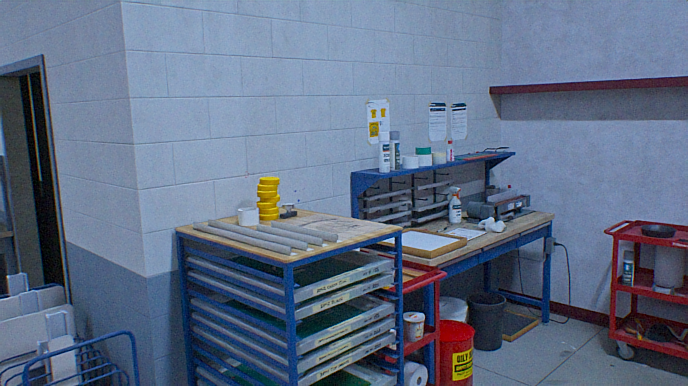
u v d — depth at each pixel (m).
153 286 2.464
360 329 2.398
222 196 2.684
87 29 2.546
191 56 2.499
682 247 3.216
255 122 2.787
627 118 3.873
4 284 4.583
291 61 2.921
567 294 4.367
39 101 4.058
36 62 3.120
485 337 3.765
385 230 2.303
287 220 2.570
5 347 2.729
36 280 4.129
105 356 2.734
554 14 4.147
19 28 3.317
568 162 4.220
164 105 2.426
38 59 3.087
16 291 2.969
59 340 2.492
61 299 3.105
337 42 3.152
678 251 3.485
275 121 2.879
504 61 4.493
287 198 2.984
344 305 2.504
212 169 2.630
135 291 2.547
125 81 2.320
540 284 4.525
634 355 3.556
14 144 3.945
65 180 3.069
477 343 3.805
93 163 2.719
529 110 4.393
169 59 2.424
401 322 2.416
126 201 2.483
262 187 2.558
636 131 3.842
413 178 3.779
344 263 2.457
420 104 3.769
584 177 4.147
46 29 2.962
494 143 4.543
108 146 2.550
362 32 3.293
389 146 3.197
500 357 3.697
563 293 4.390
